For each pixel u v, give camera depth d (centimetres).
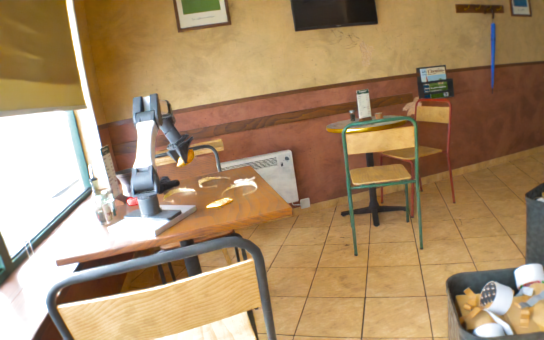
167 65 247.7
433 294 160.9
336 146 291.0
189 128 260.4
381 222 254.6
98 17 228.9
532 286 81.5
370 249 217.7
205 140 265.0
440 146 315.9
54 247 128.3
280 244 246.4
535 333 64.4
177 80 251.6
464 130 319.4
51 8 166.2
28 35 134.9
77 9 207.2
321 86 277.2
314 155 288.0
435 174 320.2
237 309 69.5
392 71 289.8
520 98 330.4
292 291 186.3
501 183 285.6
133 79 243.9
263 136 274.9
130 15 234.1
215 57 254.6
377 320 151.0
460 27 297.4
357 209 275.7
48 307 55.9
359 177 219.9
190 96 256.1
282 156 271.8
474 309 81.1
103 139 229.2
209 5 244.7
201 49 251.1
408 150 270.1
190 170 195.2
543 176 281.2
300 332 152.3
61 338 110.7
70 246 95.5
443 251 198.1
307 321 159.3
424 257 196.0
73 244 96.8
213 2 244.9
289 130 278.9
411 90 297.3
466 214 240.4
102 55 235.2
